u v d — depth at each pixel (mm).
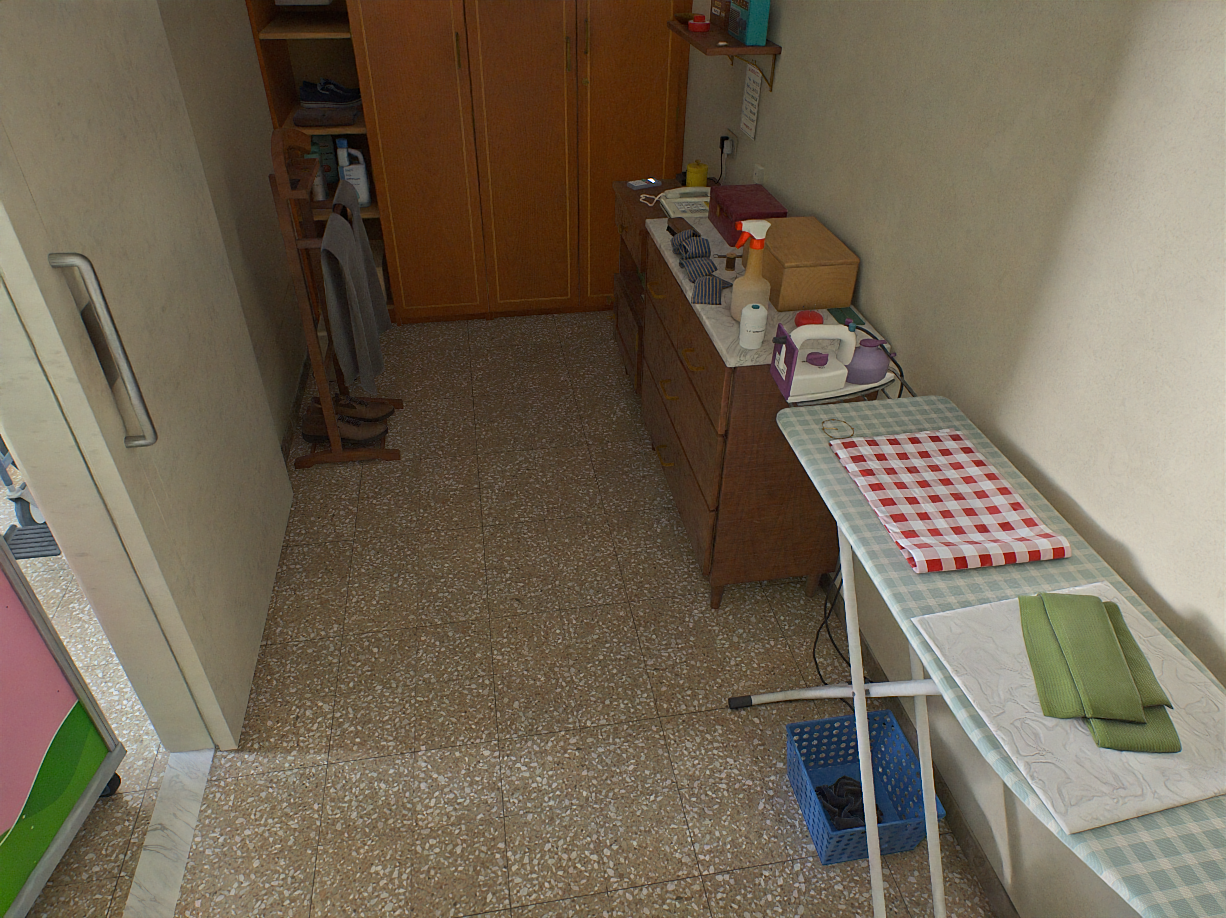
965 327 1590
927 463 1408
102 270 1459
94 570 1586
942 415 1548
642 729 2004
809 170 2238
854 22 1914
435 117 3210
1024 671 1055
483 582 2405
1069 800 910
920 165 1694
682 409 2280
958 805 1777
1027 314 1408
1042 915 1521
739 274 2168
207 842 1759
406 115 3188
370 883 1693
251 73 2906
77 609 2298
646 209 2744
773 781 1894
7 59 1211
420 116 3198
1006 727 986
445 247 3522
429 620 2282
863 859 1748
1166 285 1120
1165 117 1097
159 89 1824
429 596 2357
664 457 2572
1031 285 1391
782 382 1594
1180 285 1098
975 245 1535
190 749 1936
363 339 2508
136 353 1571
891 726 2012
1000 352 1491
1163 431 1148
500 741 1971
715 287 2046
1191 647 1135
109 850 1742
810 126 2205
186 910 1645
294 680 2109
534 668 2151
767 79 2477
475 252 3558
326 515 2642
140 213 1653
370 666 2149
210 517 1895
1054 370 1355
